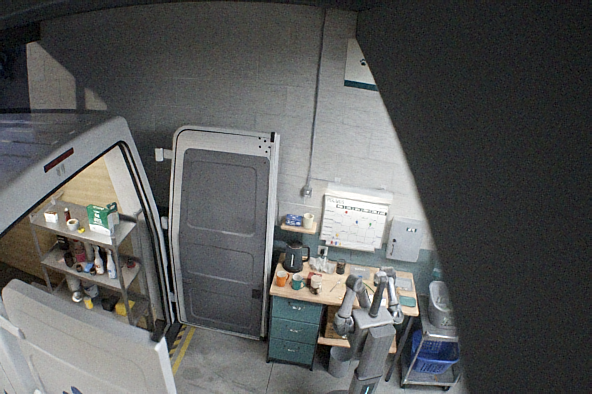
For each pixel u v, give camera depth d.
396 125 0.453
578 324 0.073
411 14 0.383
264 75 2.683
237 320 3.492
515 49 0.127
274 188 2.884
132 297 3.316
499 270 0.134
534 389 0.087
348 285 2.300
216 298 3.409
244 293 3.308
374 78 0.804
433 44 0.280
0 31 2.412
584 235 0.077
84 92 2.985
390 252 3.056
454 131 0.218
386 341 2.202
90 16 2.649
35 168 1.752
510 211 0.131
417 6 0.348
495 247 0.142
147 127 3.038
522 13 0.116
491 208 0.151
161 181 3.249
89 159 2.273
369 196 2.958
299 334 3.085
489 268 0.145
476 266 0.160
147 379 1.085
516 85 0.129
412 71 0.369
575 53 0.080
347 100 2.655
